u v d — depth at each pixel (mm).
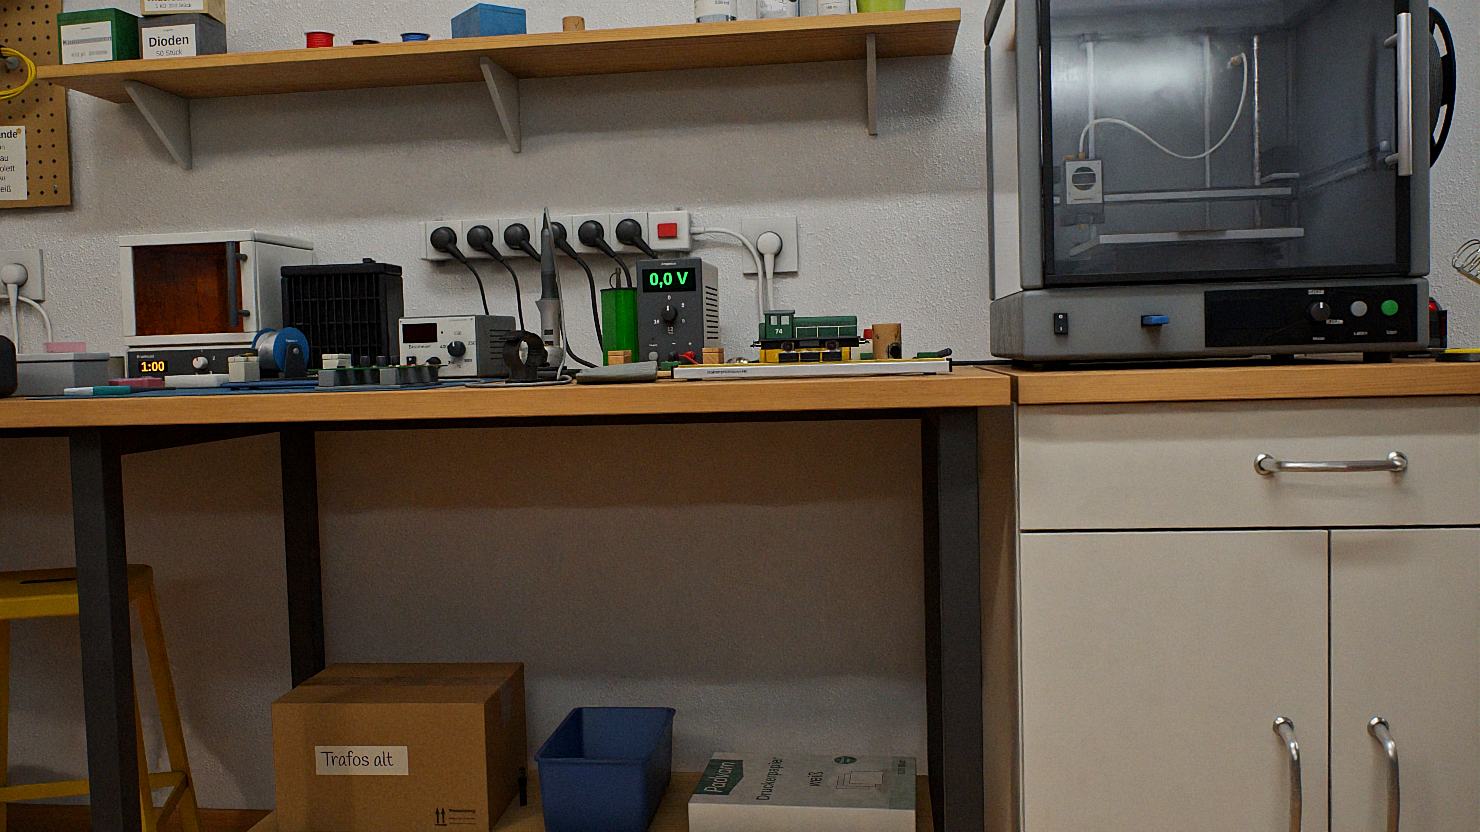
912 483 1903
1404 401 1246
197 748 2075
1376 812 1270
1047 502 1295
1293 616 1270
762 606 1943
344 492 2018
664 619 1963
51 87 2024
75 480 1425
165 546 2063
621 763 1649
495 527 1990
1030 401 1272
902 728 1925
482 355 1739
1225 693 1283
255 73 1847
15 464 2089
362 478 2013
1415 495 1249
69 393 1439
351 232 1994
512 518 1985
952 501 1301
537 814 1757
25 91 2030
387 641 2023
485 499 1989
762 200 1909
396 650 2022
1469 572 1247
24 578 1755
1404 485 1250
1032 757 1311
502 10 1819
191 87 1926
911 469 1902
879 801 1633
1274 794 1282
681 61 1855
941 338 1886
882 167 1884
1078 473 1290
